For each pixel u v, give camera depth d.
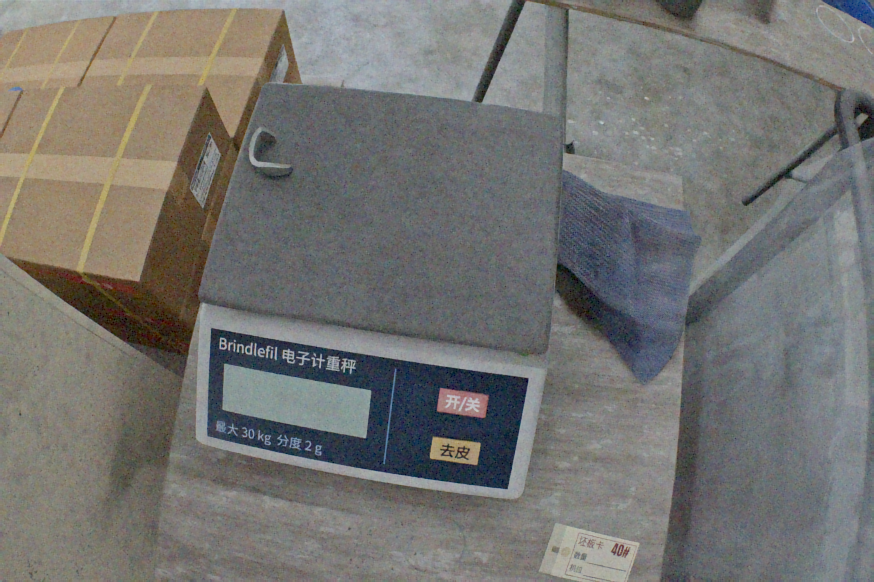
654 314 0.593
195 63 1.085
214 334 0.515
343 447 0.519
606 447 0.570
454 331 0.487
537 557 0.535
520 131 0.548
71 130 0.846
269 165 0.512
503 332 0.487
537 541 0.540
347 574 0.528
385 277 0.501
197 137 0.874
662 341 0.588
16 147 0.839
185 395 0.580
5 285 0.400
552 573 0.528
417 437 0.515
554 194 0.527
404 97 0.559
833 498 0.497
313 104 0.557
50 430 0.483
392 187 0.527
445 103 0.557
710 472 0.862
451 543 0.540
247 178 0.531
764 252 0.730
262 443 0.524
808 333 0.803
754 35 0.777
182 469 0.556
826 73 0.764
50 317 0.477
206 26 1.120
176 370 1.222
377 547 0.537
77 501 0.531
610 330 0.604
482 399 0.505
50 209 0.799
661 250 0.628
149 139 0.836
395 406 0.513
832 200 0.576
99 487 0.582
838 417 0.526
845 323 0.555
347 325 0.493
